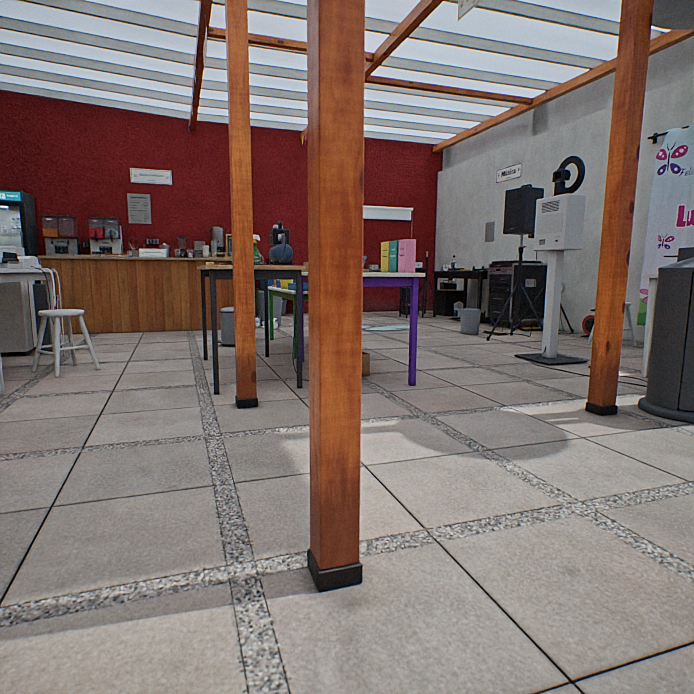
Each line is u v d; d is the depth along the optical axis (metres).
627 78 2.363
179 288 6.058
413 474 1.831
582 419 2.533
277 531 1.427
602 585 1.190
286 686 0.897
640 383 3.367
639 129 2.405
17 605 1.110
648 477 1.821
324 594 1.151
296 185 8.455
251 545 1.354
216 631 1.031
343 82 1.006
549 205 4.033
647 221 5.207
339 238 1.051
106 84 6.585
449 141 8.595
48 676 0.916
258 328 6.450
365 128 8.429
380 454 2.029
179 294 6.068
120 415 2.556
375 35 5.113
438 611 1.096
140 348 4.748
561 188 3.997
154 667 0.937
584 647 0.993
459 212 8.620
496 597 1.143
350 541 1.169
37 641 1.002
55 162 7.275
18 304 4.214
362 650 0.982
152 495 1.650
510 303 6.371
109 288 5.807
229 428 2.353
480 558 1.298
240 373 2.670
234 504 1.593
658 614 1.091
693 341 2.460
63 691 0.884
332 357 1.086
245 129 2.496
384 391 3.104
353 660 0.957
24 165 7.157
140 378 3.433
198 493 1.666
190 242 8.038
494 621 1.066
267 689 0.891
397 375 3.578
